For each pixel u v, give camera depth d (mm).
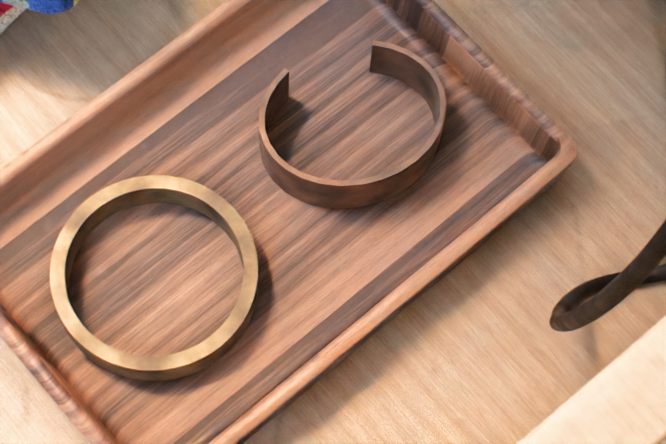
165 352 551
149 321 555
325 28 599
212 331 555
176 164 577
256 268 549
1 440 542
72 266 561
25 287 558
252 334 555
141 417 543
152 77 573
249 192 574
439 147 583
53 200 570
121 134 580
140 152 578
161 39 599
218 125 583
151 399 545
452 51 586
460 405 553
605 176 586
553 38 606
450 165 581
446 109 589
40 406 547
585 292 554
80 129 563
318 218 572
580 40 606
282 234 569
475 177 580
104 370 548
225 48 593
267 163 569
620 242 577
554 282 571
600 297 441
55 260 547
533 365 559
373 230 571
